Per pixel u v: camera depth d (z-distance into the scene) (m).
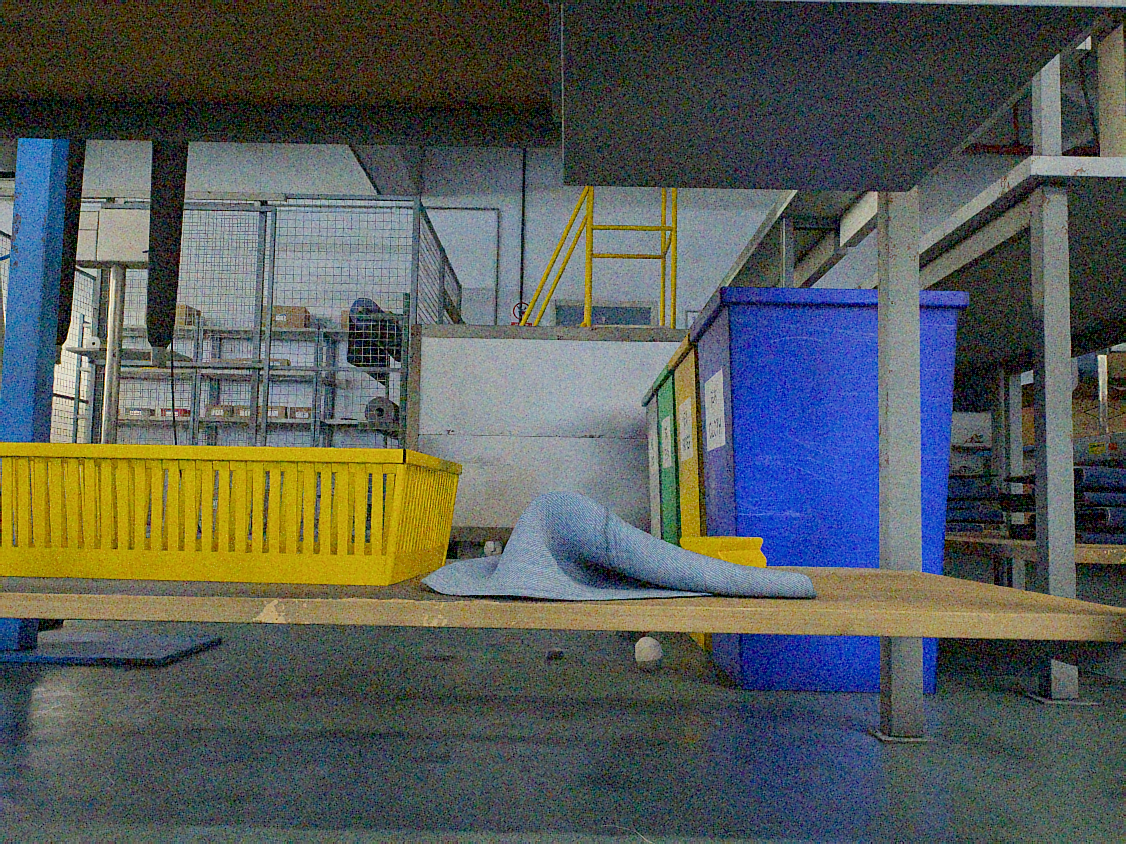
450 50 1.091
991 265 2.018
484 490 3.192
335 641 1.923
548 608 0.687
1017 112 7.289
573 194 8.948
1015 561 3.147
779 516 1.500
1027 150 7.255
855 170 1.019
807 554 1.498
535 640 1.997
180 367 6.195
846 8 0.684
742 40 0.742
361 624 0.686
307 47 1.091
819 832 0.835
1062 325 1.491
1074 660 0.767
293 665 1.631
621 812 0.879
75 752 1.046
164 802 0.880
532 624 0.686
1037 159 1.481
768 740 1.167
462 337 3.232
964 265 1.822
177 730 1.156
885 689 1.198
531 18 1.016
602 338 3.231
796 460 1.503
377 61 1.122
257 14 1.019
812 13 0.700
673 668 1.681
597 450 3.202
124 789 0.917
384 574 0.804
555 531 0.790
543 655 1.798
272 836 0.797
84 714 1.231
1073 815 0.898
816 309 1.510
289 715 1.249
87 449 0.812
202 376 8.598
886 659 1.197
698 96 0.845
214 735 1.135
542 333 3.233
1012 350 3.045
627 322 12.645
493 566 0.808
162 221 1.987
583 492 3.190
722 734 1.193
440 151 8.984
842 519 1.499
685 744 1.138
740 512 1.500
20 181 1.707
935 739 1.190
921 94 0.831
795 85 0.819
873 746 1.148
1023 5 0.676
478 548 6.224
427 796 0.915
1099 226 1.733
